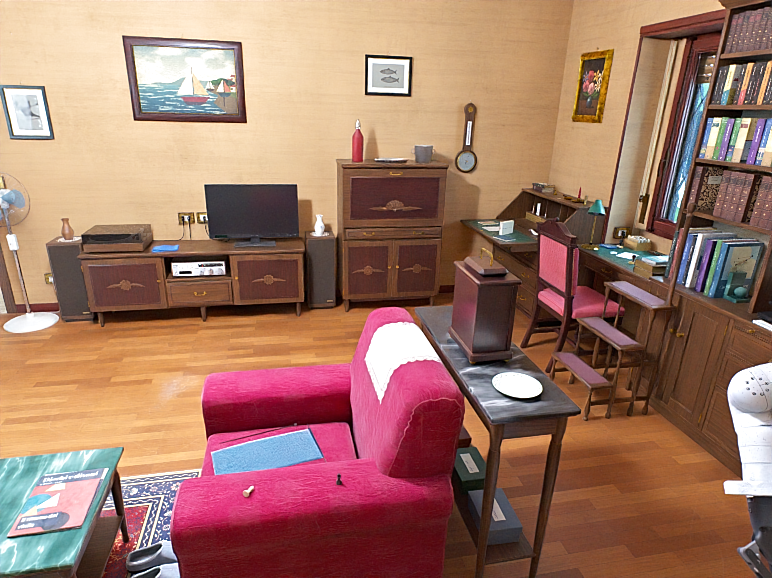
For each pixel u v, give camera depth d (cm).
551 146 470.5
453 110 440.4
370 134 433.1
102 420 285.5
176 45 378.2
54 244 386.0
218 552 149.2
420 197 418.1
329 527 153.1
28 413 289.8
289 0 385.8
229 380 215.5
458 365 179.7
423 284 446.7
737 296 266.7
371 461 169.3
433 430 157.4
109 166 400.4
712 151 272.3
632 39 361.7
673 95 358.8
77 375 331.2
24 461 186.6
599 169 405.4
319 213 448.0
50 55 367.1
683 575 199.5
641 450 273.4
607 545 212.4
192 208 424.5
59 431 275.0
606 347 393.2
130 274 388.1
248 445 201.8
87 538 165.1
